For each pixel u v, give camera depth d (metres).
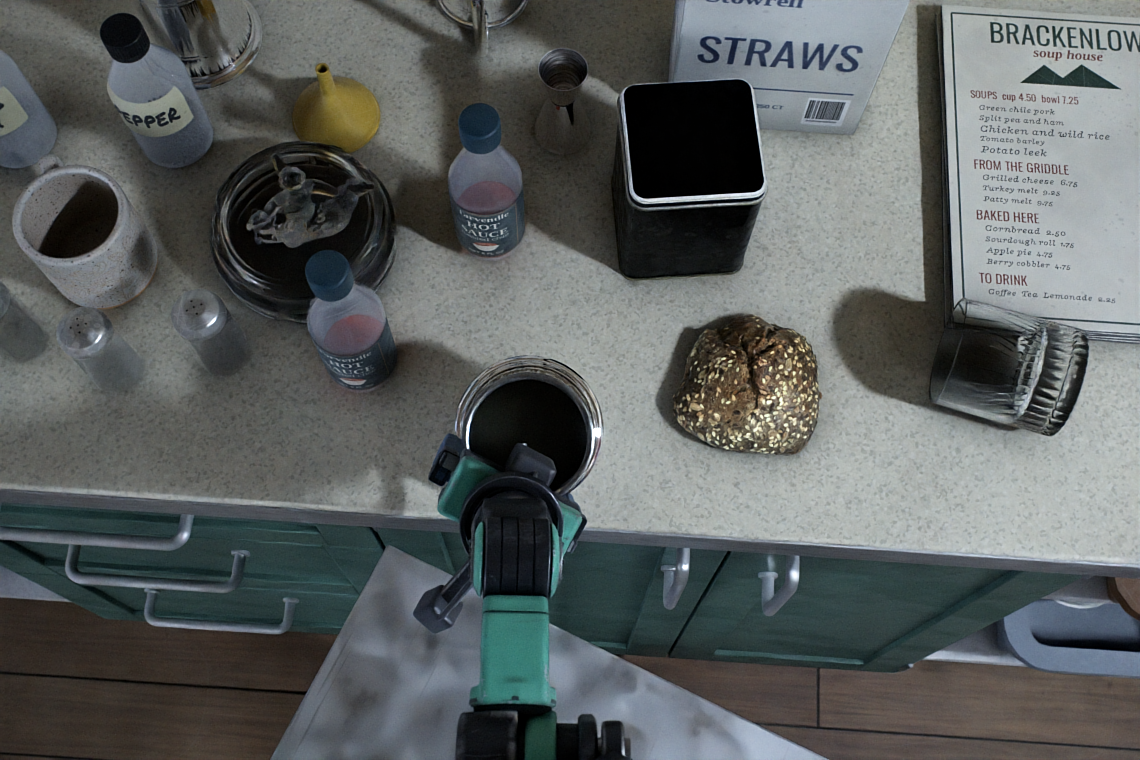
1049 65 1.094
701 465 0.986
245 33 1.091
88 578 1.221
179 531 1.050
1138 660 1.541
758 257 1.048
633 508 0.974
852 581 1.221
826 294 1.038
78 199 1.006
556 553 0.633
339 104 1.051
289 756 0.873
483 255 1.025
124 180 1.062
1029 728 1.800
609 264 1.044
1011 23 1.108
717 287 1.038
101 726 1.778
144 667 1.806
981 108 1.078
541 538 0.632
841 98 1.037
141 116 0.987
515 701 0.603
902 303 1.036
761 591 1.259
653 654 1.702
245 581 1.389
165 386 1.000
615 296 1.034
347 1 1.127
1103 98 1.083
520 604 0.627
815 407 0.981
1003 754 1.787
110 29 0.934
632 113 0.939
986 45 1.099
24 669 1.802
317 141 1.066
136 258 0.991
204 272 1.035
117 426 0.989
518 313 1.027
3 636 1.818
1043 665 1.537
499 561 0.626
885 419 1.002
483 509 0.674
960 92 1.083
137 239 0.984
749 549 0.996
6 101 0.987
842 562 1.147
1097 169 1.060
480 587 0.632
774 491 0.980
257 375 1.005
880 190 1.072
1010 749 1.789
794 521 0.972
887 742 1.790
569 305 1.030
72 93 1.090
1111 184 1.055
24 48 1.104
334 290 0.846
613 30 1.121
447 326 1.022
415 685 0.891
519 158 1.076
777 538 0.969
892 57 1.117
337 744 0.876
